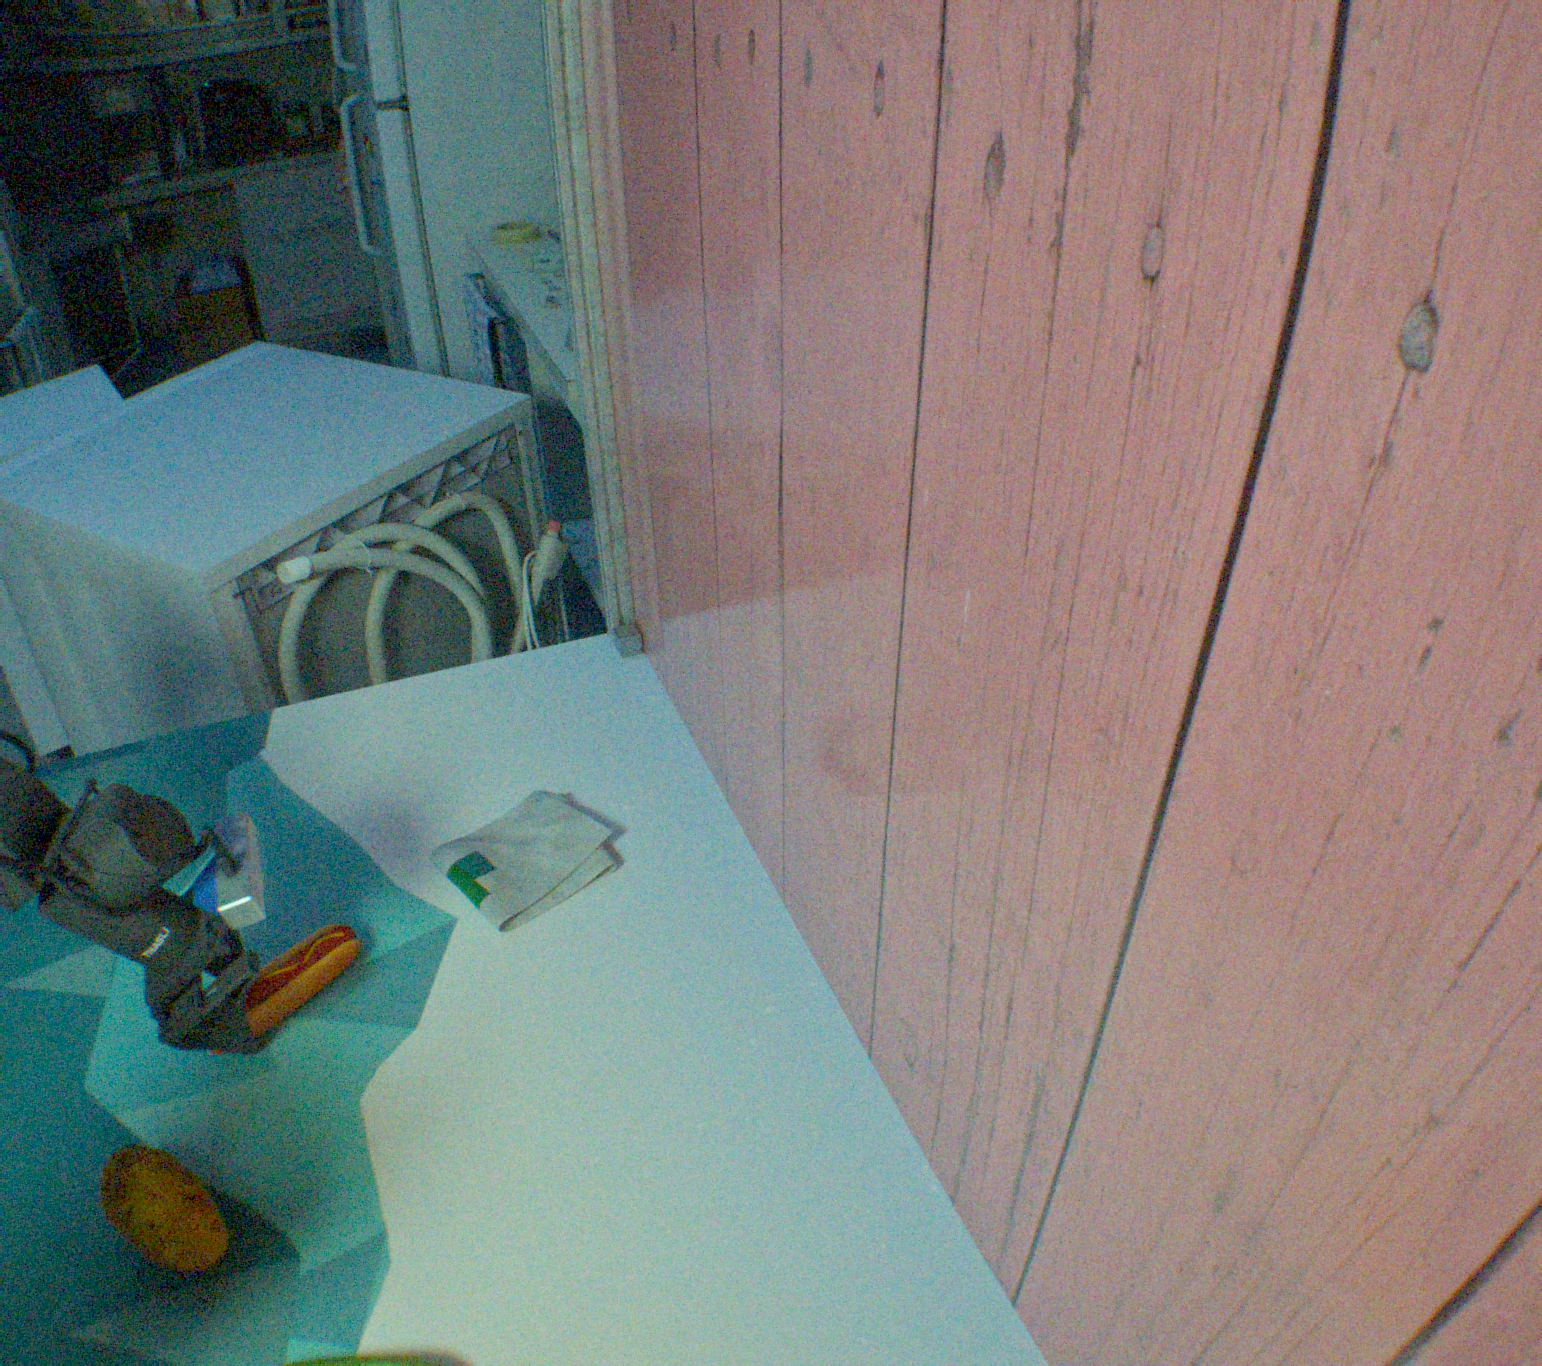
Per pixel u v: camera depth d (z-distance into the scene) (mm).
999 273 422
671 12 689
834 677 692
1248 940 375
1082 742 444
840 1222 704
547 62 921
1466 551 261
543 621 1825
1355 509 292
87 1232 663
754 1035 825
